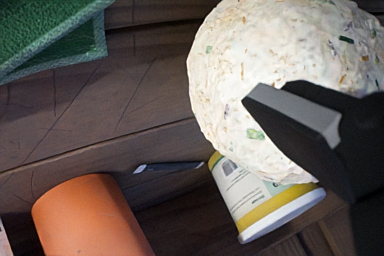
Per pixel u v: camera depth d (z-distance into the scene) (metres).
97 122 0.255
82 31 0.162
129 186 0.398
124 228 0.308
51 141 0.251
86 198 0.312
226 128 0.171
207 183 0.526
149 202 0.485
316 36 0.133
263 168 0.177
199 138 0.361
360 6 0.246
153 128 0.305
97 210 0.309
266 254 0.569
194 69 0.180
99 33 0.165
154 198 0.478
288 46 0.138
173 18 0.189
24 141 0.236
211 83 0.168
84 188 0.315
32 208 0.335
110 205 0.315
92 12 0.143
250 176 0.384
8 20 0.134
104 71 0.208
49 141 0.250
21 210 0.331
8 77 0.170
